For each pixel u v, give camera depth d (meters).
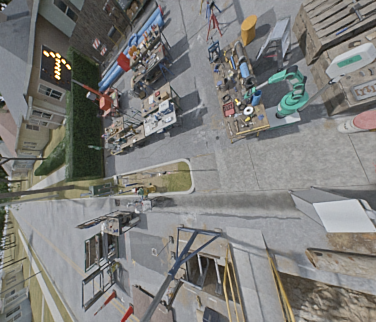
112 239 5.733
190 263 3.784
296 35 2.347
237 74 2.255
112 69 6.343
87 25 5.932
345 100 1.733
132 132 4.025
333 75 1.028
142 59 4.102
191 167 3.408
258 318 2.413
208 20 3.351
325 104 2.077
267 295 2.353
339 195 1.693
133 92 5.086
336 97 1.860
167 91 3.257
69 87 4.121
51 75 3.717
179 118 3.686
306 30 2.094
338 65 0.942
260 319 2.393
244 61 2.101
